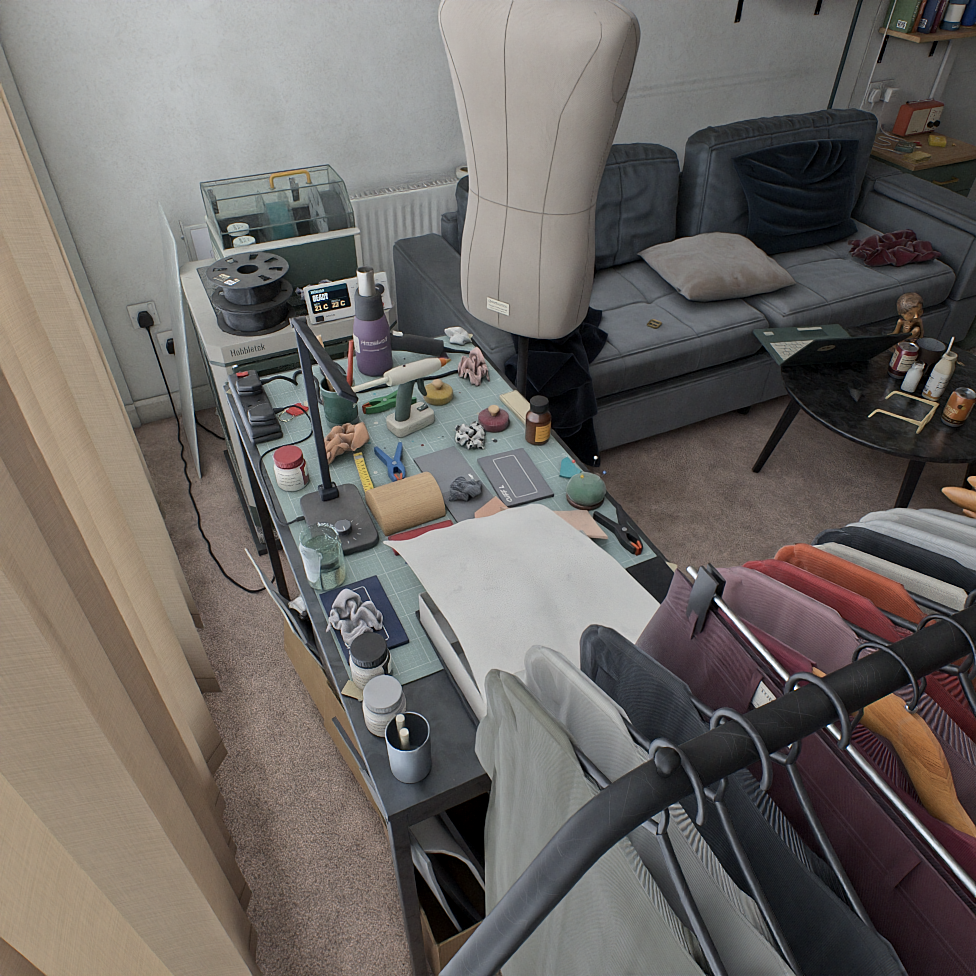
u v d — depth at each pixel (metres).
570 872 0.406
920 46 3.368
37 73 2.080
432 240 2.657
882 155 3.343
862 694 0.442
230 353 1.903
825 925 0.495
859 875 0.541
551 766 0.598
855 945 0.473
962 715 0.596
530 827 0.716
